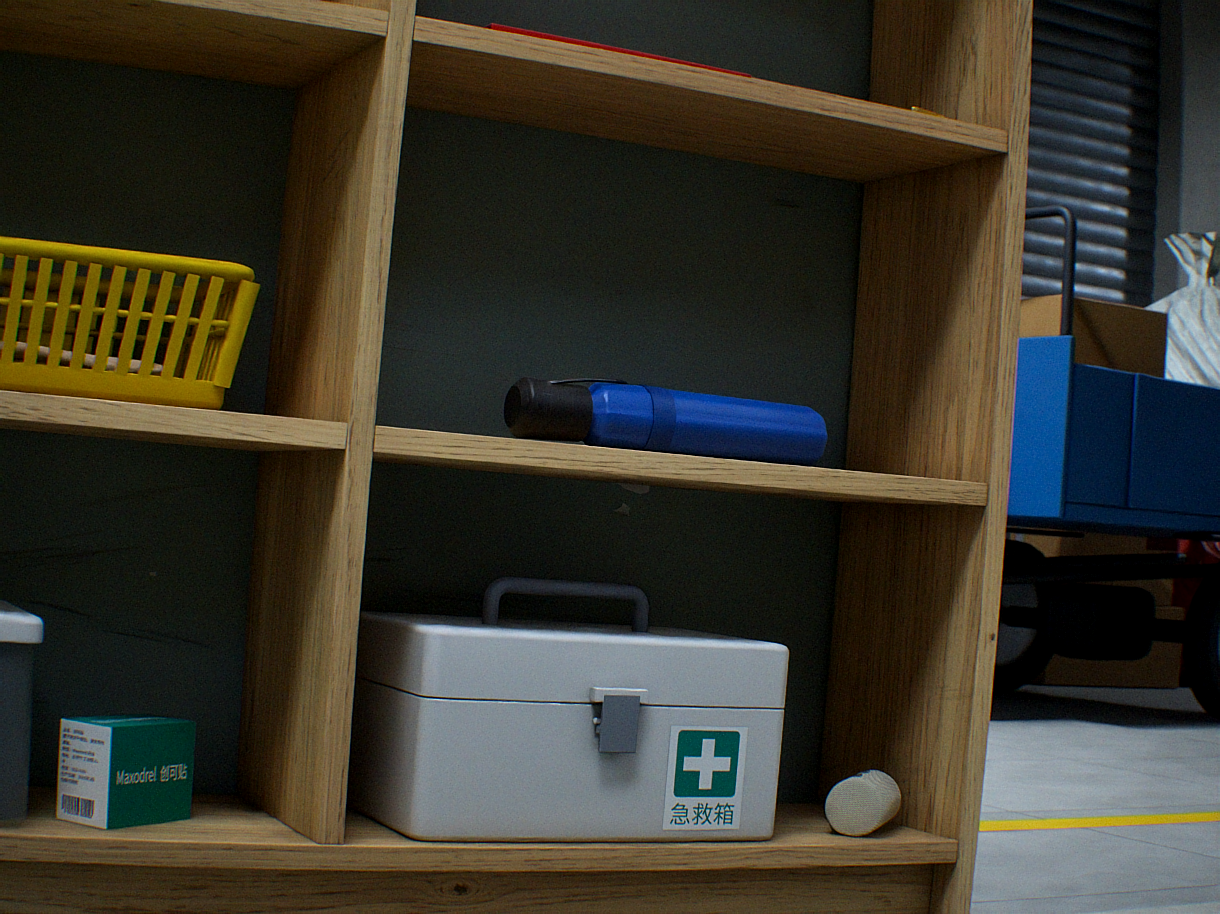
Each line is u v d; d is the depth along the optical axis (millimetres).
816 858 1404
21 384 1180
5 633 1167
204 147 1430
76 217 1387
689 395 1420
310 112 1409
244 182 1443
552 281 1553
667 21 1600
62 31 1286
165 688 1414
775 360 1642
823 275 1663
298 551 1328
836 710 1632
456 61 1327
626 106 1436
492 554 1529
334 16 1250
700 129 1499
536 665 1324
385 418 1492
